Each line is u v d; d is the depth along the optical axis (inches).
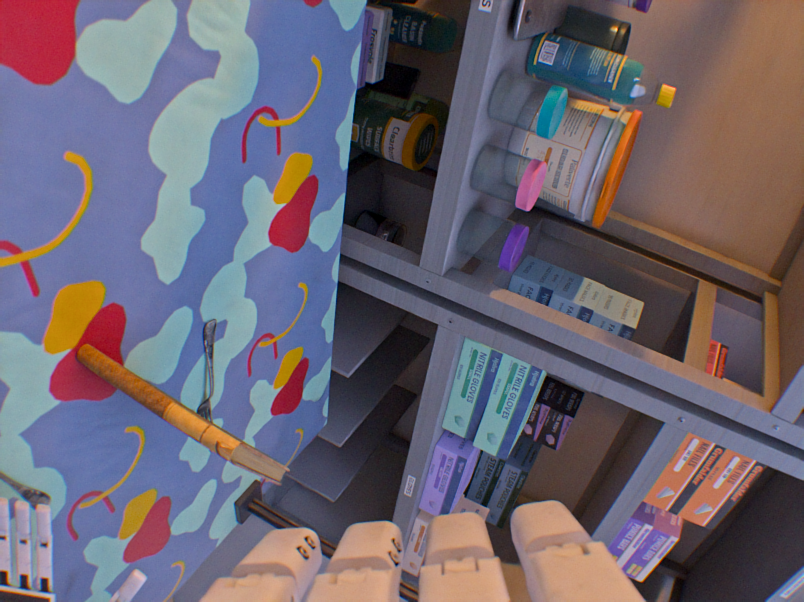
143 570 28.83
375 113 42.36
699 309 42.63
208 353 27.46
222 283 26.79
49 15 13.50
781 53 37.20
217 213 24.48
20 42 13.05
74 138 16.31
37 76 14.09
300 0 23.28
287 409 38.57
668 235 46.50
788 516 43.78
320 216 32.68
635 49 42.09
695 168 44.32
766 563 43.32
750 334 48.41
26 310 16.95
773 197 42.41
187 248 23.57
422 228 58.44
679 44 40.42
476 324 37.20
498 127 34.93
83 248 18.42
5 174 14.44
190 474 30.24
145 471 26.30
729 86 40.19
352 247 38.65
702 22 38.86
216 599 3.81
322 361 40.77
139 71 17.56
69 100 15.53
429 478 48.81
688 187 45.29
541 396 52.29
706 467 35.99
